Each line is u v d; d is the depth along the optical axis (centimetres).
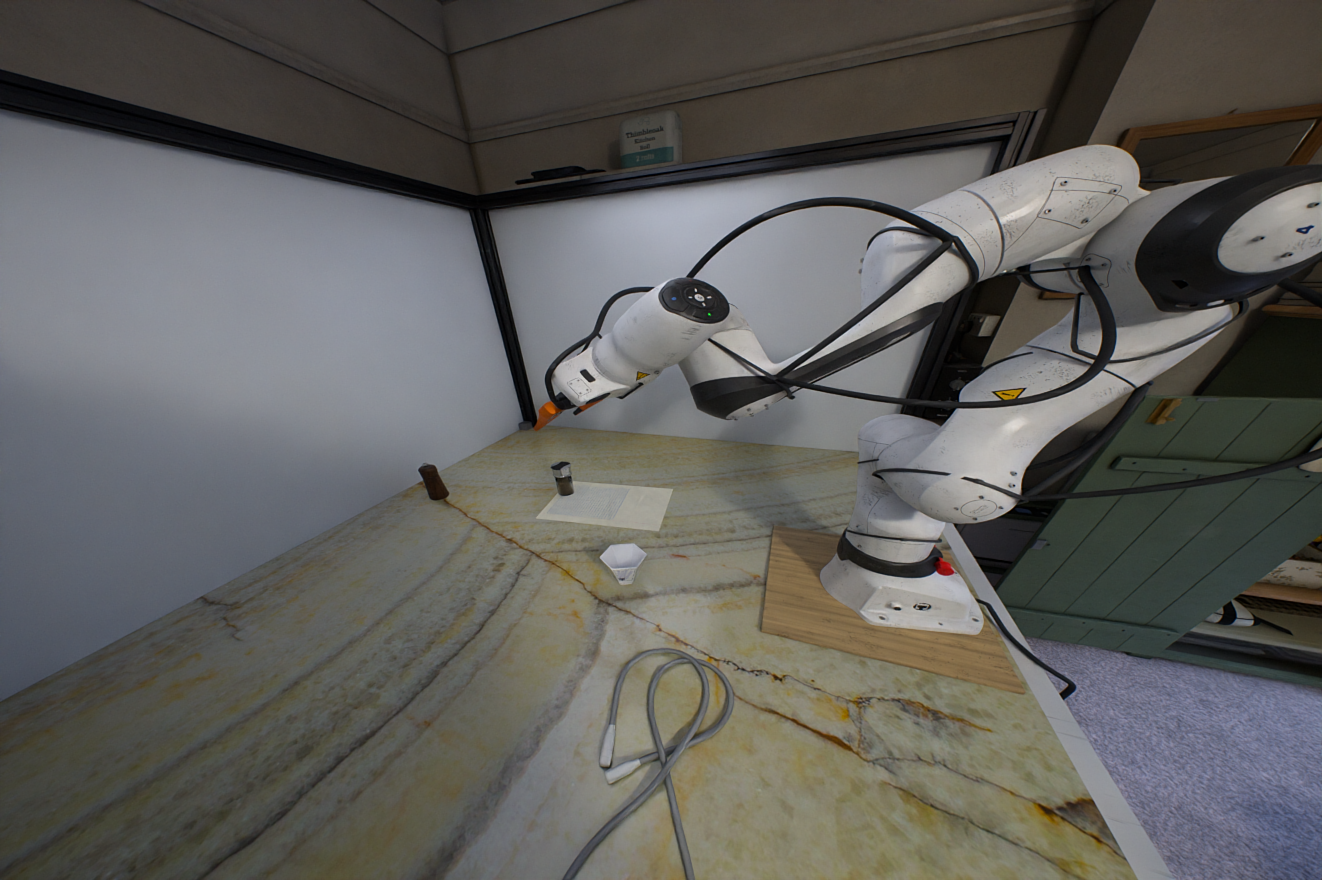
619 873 36.1
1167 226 29.6
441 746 47.0
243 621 67.0
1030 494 39.7
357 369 93.2
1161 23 88.0
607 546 82.3
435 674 56.0
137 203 59.0
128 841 39.8
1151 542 102.6
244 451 75.8
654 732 46.4
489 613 66.3
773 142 140.5
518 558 79.8
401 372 104.0
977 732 45.9
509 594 70.3
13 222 50.1
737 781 42.4
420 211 101.6
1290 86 87.4
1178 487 34.0
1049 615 122.6
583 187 102.7
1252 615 118.1
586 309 125.1
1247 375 108.6
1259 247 27.2
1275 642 114.8
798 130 136.7
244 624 66.4
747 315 110.0
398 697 53.0
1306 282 98.8
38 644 57.1
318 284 82.8
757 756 44.5
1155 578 108.1
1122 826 37.8
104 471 60.2
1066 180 30.8
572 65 146.0
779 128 137.9
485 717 50.0
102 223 56.4
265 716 51.3
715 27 128.9
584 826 39.4
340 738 48.3
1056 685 121.1
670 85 140.5
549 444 139.4
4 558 53.4
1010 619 60.9
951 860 36.0
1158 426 87.2
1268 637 116.2
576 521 91.8
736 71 133.2
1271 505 90.5
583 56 143.5
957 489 41.0
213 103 98.1
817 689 51.6
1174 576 106.4
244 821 40.9
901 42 117.2
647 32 134.6
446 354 116.7
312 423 86.1
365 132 132.2
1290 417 80.4
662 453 127.5
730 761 44.2
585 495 103.3
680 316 35.0
